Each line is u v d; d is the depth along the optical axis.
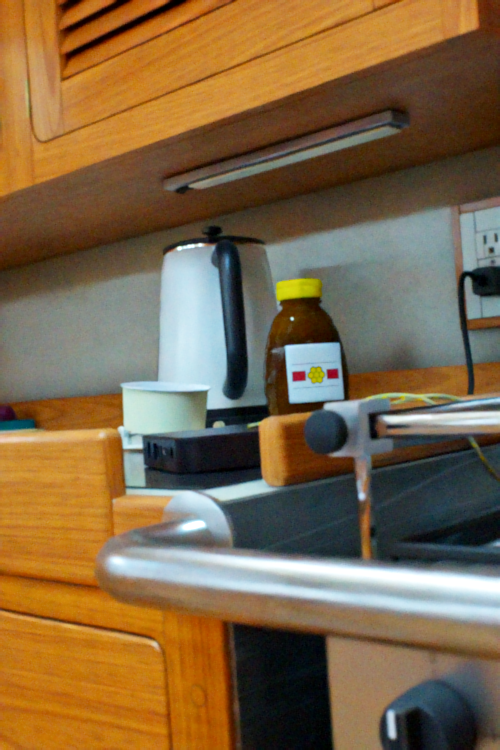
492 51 0.683
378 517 0.495
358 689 0.377
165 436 0.579
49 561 0.480
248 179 1.037
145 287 1.348
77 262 1.453
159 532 0.383
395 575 0.262
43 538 0.483
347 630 0.270
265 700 0.417
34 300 1.534
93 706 0.466
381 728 0.346
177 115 0.837
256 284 0.993
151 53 0.857
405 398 0.571
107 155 0.904
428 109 0.819
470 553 0.359
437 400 0.563
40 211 1.124
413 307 1.046
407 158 0.994
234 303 0.906
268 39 0.762
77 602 0.472
